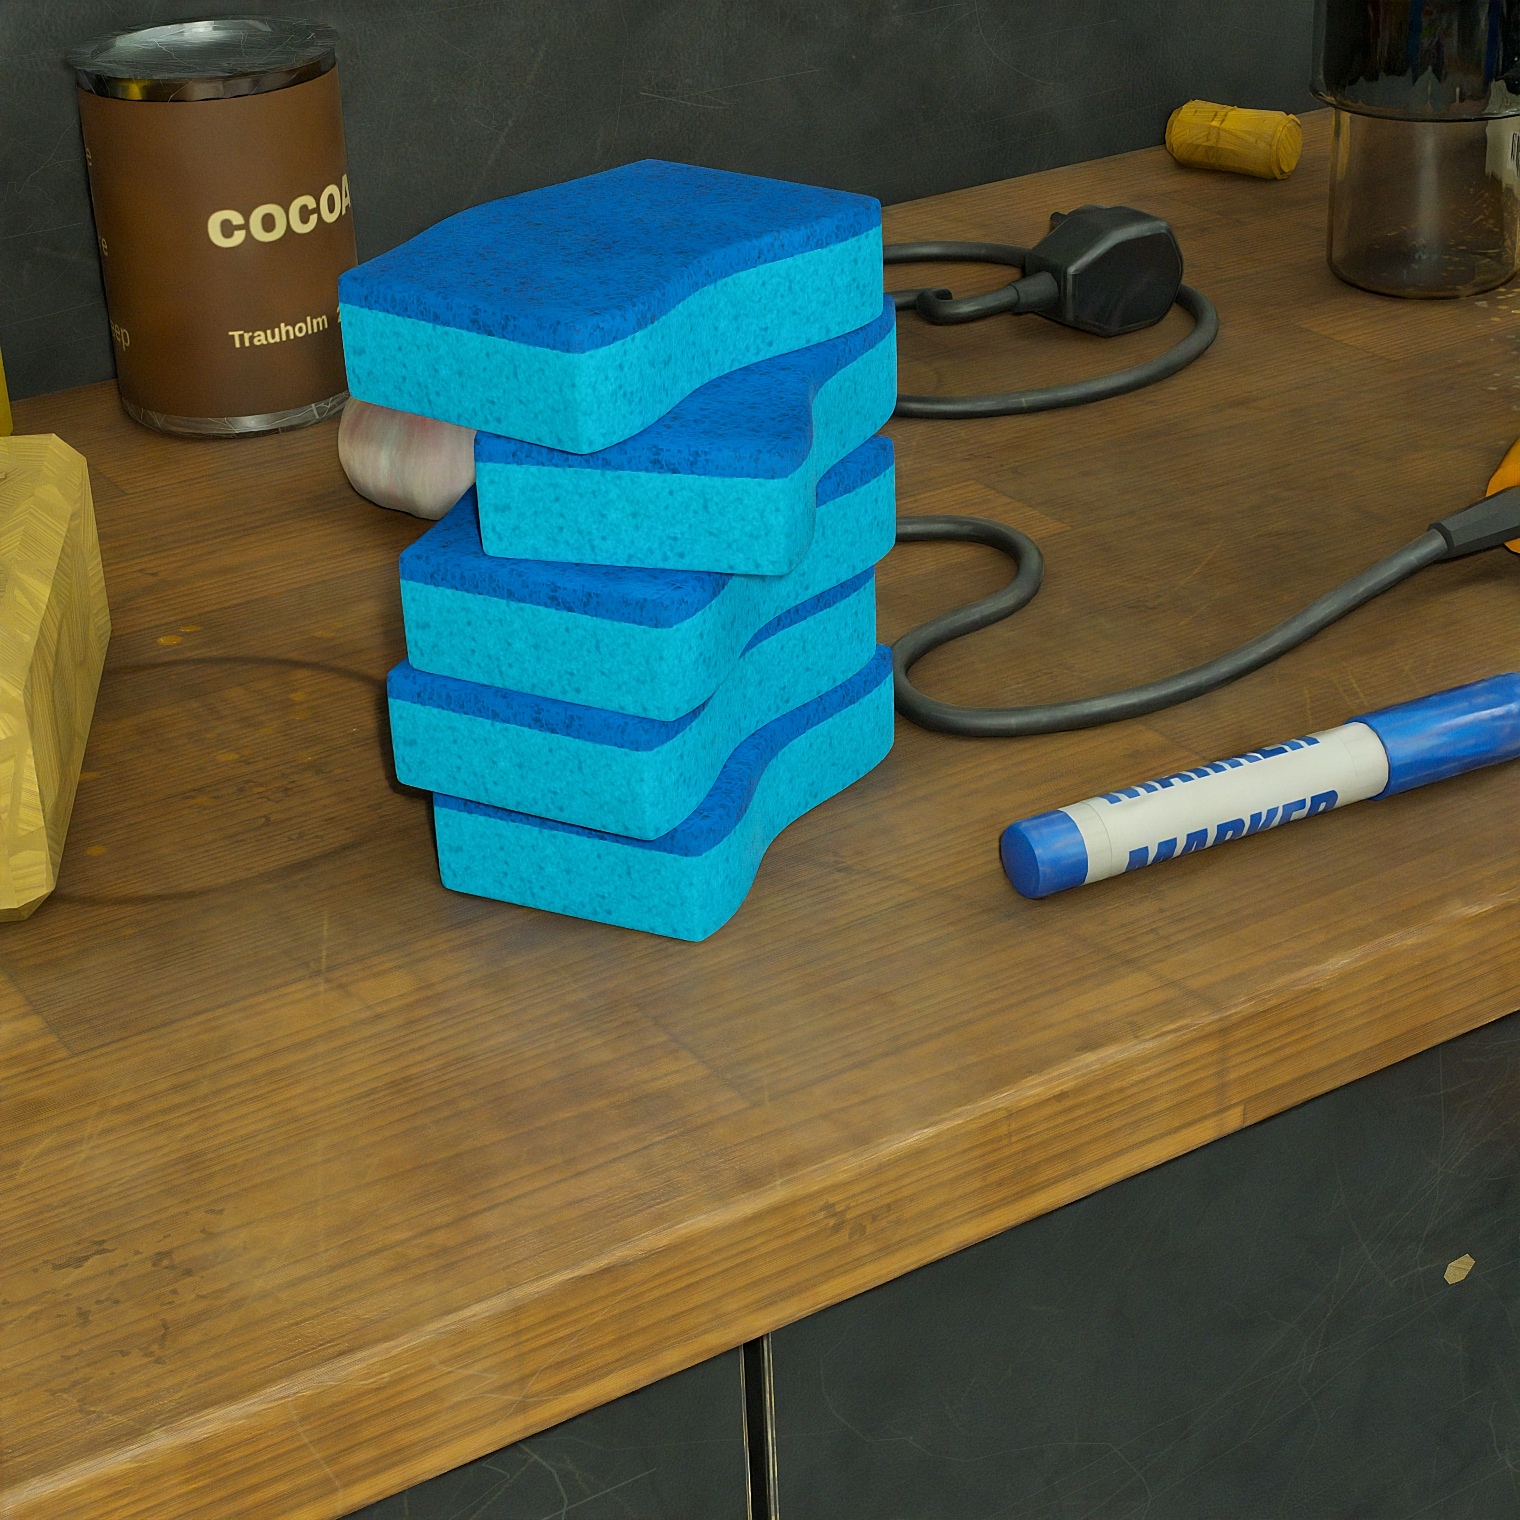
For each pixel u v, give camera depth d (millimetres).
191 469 865
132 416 897
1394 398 880
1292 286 978
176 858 649
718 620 584
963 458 849
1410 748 643
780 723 639
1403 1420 698
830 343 616
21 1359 493
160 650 750
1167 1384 644
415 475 796
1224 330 941
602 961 603
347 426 806
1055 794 661
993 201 1080
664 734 583
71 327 952
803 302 607
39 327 946
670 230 600
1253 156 1083
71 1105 562
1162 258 935
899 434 868
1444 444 844
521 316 557
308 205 865
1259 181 1090
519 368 561
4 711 601
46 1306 506
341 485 848
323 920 622
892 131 1100
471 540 597
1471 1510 728
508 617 585
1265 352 921
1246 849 635
